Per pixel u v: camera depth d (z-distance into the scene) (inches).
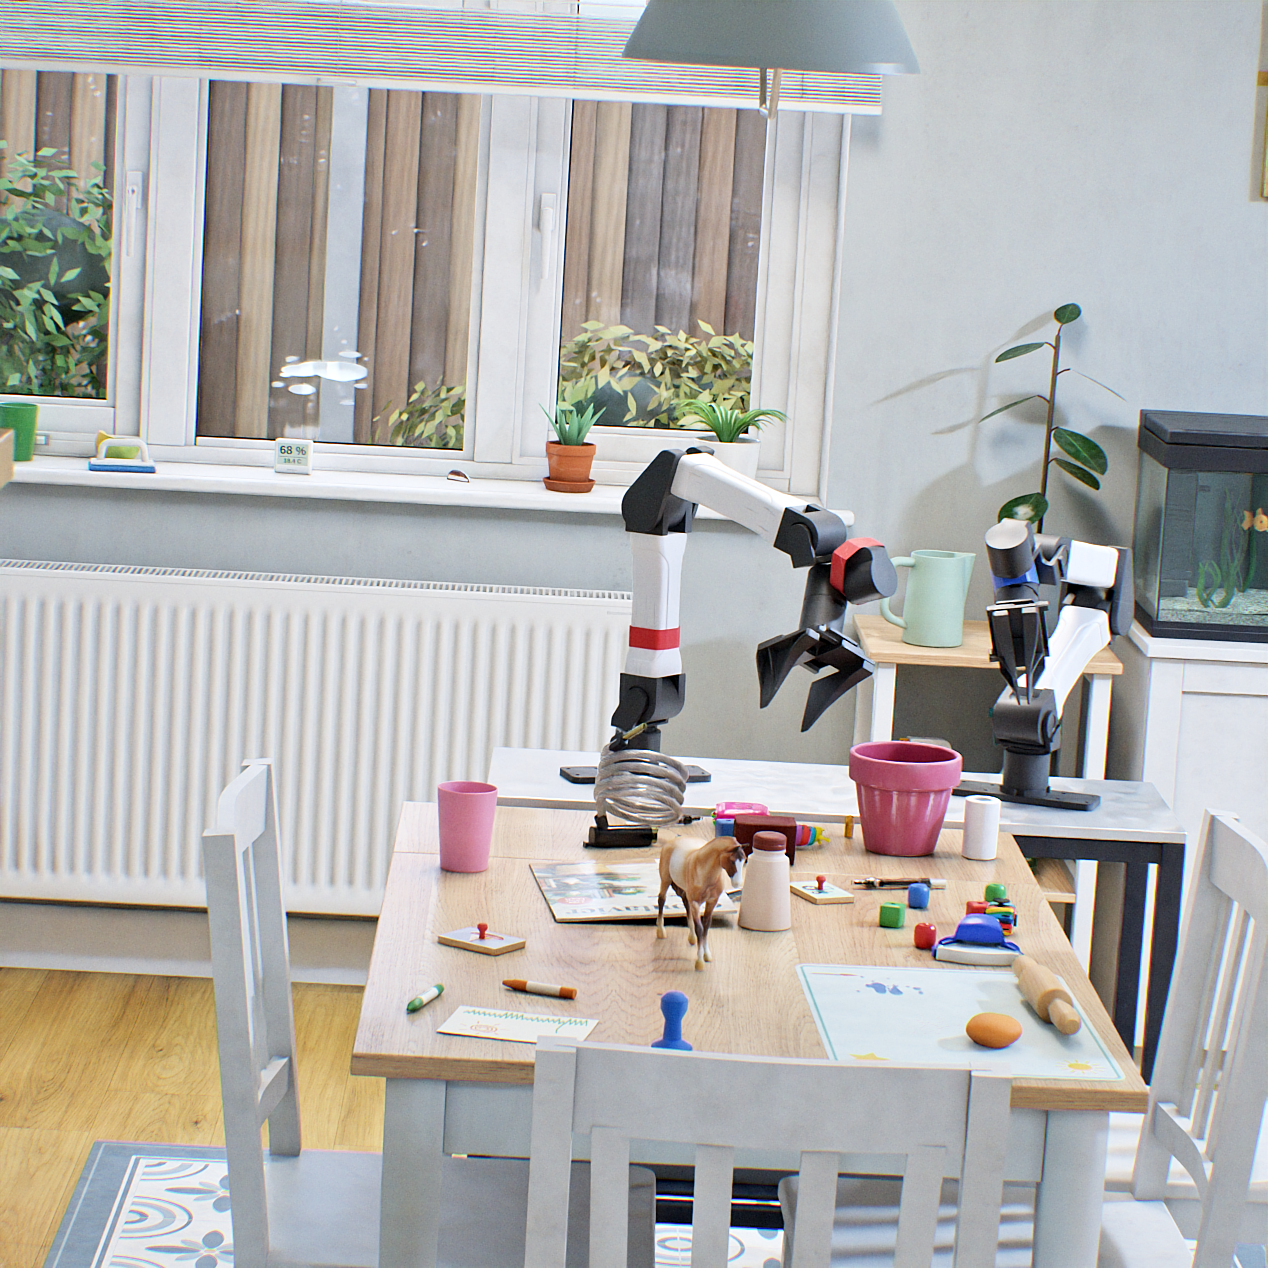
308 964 269.49
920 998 160.07
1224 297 263.55
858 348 263.73
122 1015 258.49
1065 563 198.50
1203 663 250.48
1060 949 170.32
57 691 261.78
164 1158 227.37
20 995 262.05
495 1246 160.42
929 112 261.23
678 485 196.33
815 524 191.45
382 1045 148.62
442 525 265.26
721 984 160.89
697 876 162.96
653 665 198.51
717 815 190.82
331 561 265.54
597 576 265.99
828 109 256.87
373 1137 234.16
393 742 262.70
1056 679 201.06
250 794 165.19
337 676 261.90
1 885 263.54
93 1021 256.58
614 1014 155.14
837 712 267.78
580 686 262.27
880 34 168.61
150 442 270.75
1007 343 263.83
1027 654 192.75
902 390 264.24
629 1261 159.47
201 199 268.70
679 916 172.55
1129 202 262.41
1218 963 167.97
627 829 185.91
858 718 265.03
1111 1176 175.10
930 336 263.68
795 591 266.37
